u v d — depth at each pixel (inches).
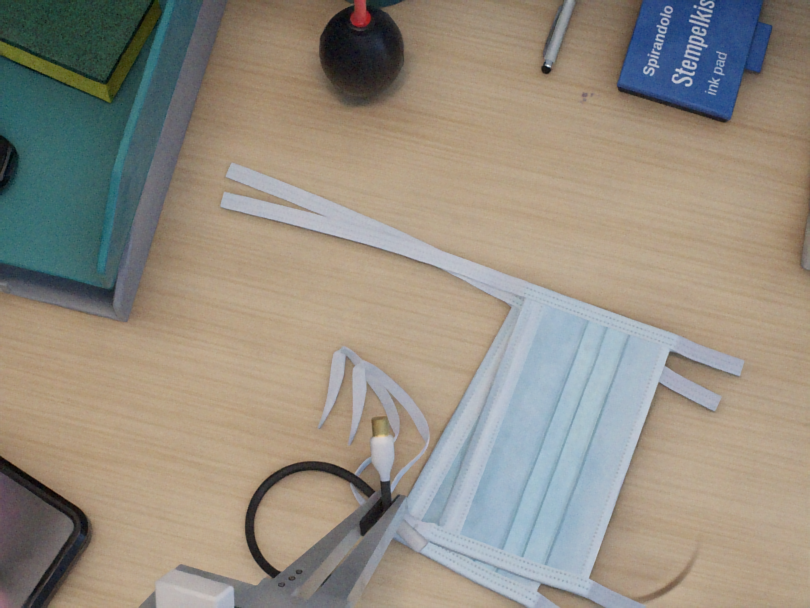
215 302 44.71
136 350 44.32
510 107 46.40
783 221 45.46
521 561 42.27
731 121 46.31
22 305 44.66
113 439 43.61
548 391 43.60
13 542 42.02
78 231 42.39
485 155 45.98
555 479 42.92
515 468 43.01
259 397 43.96
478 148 46.04
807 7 47.37
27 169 42.88
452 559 42.55
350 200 45.58
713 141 46.14
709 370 44.23
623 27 47.14
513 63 46.79
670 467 43.46
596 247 45.21
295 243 45.21
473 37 47.02
